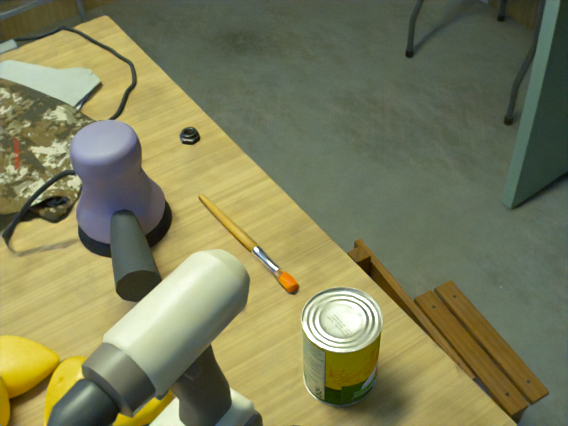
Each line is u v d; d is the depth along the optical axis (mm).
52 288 806
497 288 1825
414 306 1068
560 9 1543
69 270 826
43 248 853
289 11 2908
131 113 1048
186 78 2562
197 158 968
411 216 2024
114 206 806
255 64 2615
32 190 895
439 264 1891
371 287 798
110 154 762
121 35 1221
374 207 2054
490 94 2451
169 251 845
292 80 2531
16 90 1080
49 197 879
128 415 463
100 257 840
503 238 1952
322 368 647
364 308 655
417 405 687
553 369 1636
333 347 624
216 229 870
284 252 840
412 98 2438
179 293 489
